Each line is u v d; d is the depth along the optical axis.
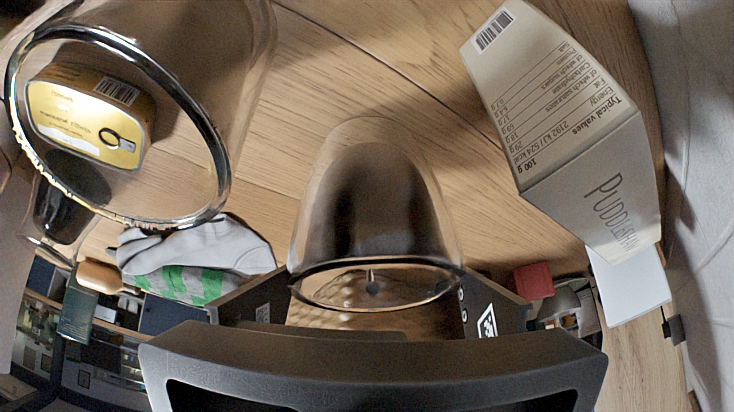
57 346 2.700
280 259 0.332
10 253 0.158
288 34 0.122
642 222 0.102
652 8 0.070
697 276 0.191
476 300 0.111
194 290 0.352
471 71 0.115
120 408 2.994
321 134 0.177
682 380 0.406
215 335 0.056
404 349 0.055
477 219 0.266
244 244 0.291
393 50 0.131
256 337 0.058
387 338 0.069
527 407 0.052
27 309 2.660
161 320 1.697
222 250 0.302
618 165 0.067
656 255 0.148
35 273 1.165
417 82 0.147
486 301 0.100
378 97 0.155
